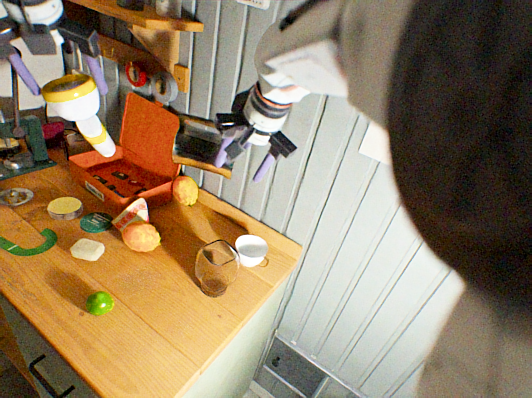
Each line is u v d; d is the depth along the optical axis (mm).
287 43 287
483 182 77
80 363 600
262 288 841
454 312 113
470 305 105
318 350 1115
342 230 866
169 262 848
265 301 844
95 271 776
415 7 97
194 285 805
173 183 1010
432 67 90
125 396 570
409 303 834
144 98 1081
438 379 125
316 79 294
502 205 72
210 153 611
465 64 78
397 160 116
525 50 62
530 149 64
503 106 68
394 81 112
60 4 434
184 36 890
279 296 1032
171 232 945
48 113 1272
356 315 949
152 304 734
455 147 82
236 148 471
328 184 834
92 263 794
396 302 855
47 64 1189
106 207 977
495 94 69
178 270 832
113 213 961
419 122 98
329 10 205
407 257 794
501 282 77
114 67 1103
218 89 898
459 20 79
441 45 86
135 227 801
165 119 1015
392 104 115
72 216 900
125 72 1082
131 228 800
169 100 956
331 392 1156
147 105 1047
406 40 103
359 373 1039
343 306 972
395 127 115
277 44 343
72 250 784
